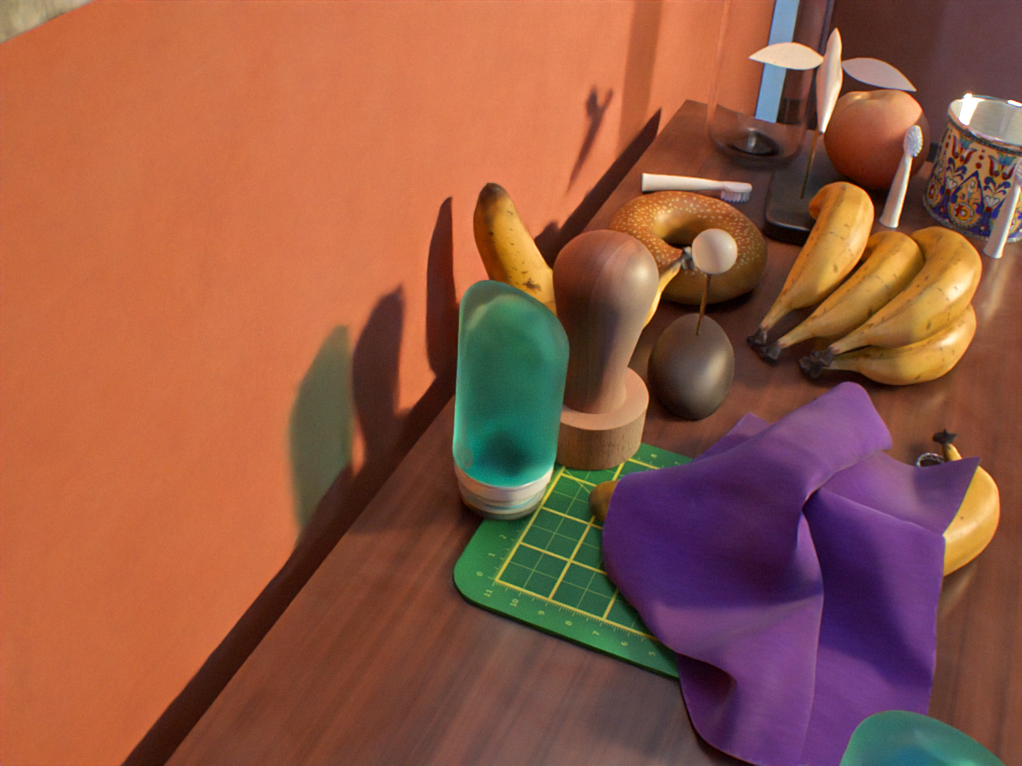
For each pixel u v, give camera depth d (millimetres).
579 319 469
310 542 499
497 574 462
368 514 491
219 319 369
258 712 403
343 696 412
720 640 417
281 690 412
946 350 568
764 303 643
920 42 2153
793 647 414
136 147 298
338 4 374
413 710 408
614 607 449
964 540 450
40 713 332
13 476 290
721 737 390
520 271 530
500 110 555
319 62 375
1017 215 706
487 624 444
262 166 363
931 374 571
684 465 476
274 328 407
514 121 579
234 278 370
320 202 410
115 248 304
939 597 432
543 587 457
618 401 510
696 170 779
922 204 759
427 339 560
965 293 554
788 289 591
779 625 418
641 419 512
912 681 417
